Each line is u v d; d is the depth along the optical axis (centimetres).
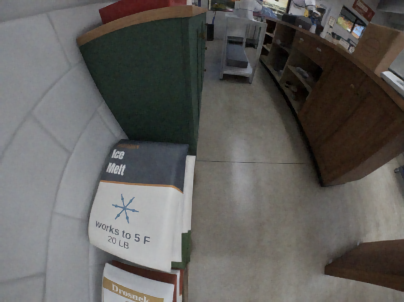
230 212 80.4
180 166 44.6
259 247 68.0
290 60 120.8
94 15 21.2
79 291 16.8
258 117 126.7
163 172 41.1
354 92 46.1
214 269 61.4
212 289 54.1
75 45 20.9
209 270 61.0
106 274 26.6
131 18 20.7
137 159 43.2
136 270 37.0
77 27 17.7
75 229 27.6
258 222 76.7
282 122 125.2
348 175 61.9
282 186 89.6
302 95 139.2
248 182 91.3
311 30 69.3
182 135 65.6
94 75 33.8
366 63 33.2
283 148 107.8
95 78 35.0
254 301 47.5
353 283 34.1
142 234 30.9
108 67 32.6
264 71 190.6
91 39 22.2
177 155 45.0
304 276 52.3
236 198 85.3
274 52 162.6
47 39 10.5
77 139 32.9
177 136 66.4
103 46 25.7
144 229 31.7
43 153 18.9
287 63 125.2
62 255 18.0
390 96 20.6
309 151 107.2
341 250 56.1
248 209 81.4
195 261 63.9
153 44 28.7
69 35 16.6
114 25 21.0
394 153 32.6
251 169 96.7
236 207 82.1
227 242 70.4
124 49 28.5
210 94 143.7
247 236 72.1
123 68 34.0
